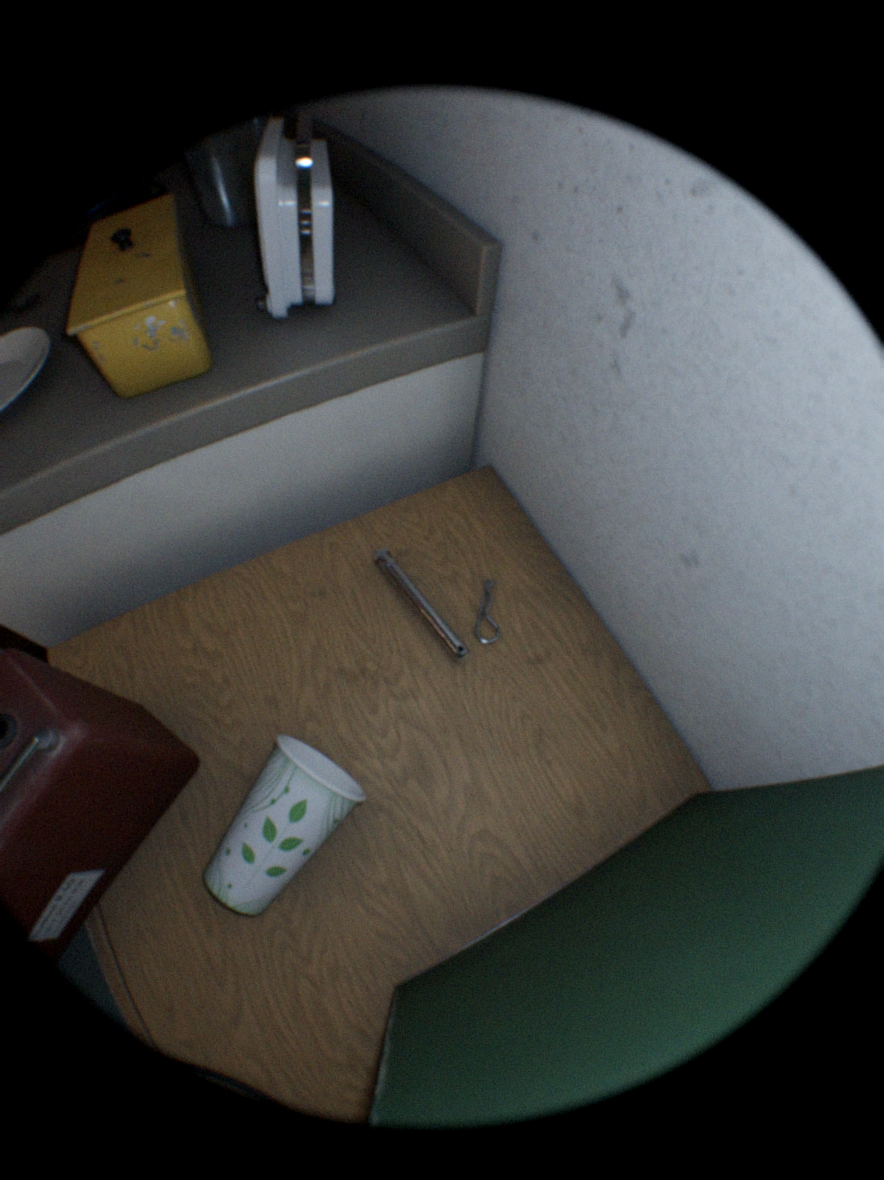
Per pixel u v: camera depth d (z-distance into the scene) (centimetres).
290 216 29.1
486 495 48.9
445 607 43.3
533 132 23.9
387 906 33.0
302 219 29.5
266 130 29.0
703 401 23.7
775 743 28.6
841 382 16.5
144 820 31.9
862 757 22.2
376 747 37.9
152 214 33.4
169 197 35.0
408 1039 21.0
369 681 40.3
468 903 33.1
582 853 34.6
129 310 26.9
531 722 38.9
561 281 29.2
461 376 42.5
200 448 35.8
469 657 41.3
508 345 38.4
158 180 54.7
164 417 32.0
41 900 24.4
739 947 14.2
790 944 12.3
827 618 21.8
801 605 23.1
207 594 43.7
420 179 37.7
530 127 23.9
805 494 20.4
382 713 39.1
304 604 43.3
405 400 41.9
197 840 34.6
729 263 18.5
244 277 40.0
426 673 40.6
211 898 32.8
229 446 37.1
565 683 40.4
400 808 36.0
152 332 29.1
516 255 31.9
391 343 35.6
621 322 26.3
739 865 20.2
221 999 29.7
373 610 43.1
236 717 38.8
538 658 41.3
